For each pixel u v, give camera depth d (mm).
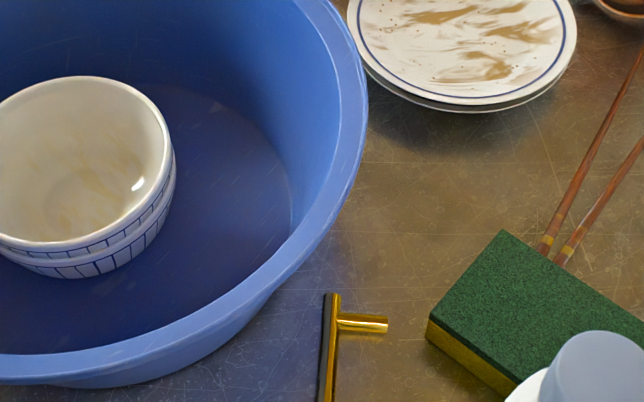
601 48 609
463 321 445
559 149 555
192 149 555
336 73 446
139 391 459
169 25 554
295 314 486
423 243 513
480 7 613
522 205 529
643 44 611
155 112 470
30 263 436
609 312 447
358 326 471
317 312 486
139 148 502
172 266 503
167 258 506
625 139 559
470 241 514
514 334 440
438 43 592
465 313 448
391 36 596
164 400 456
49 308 487
